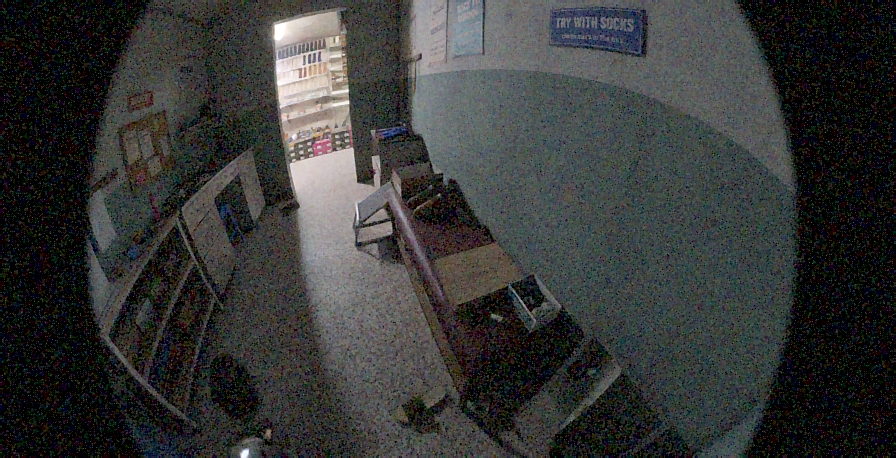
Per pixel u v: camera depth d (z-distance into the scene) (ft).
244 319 3.386
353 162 11.253
